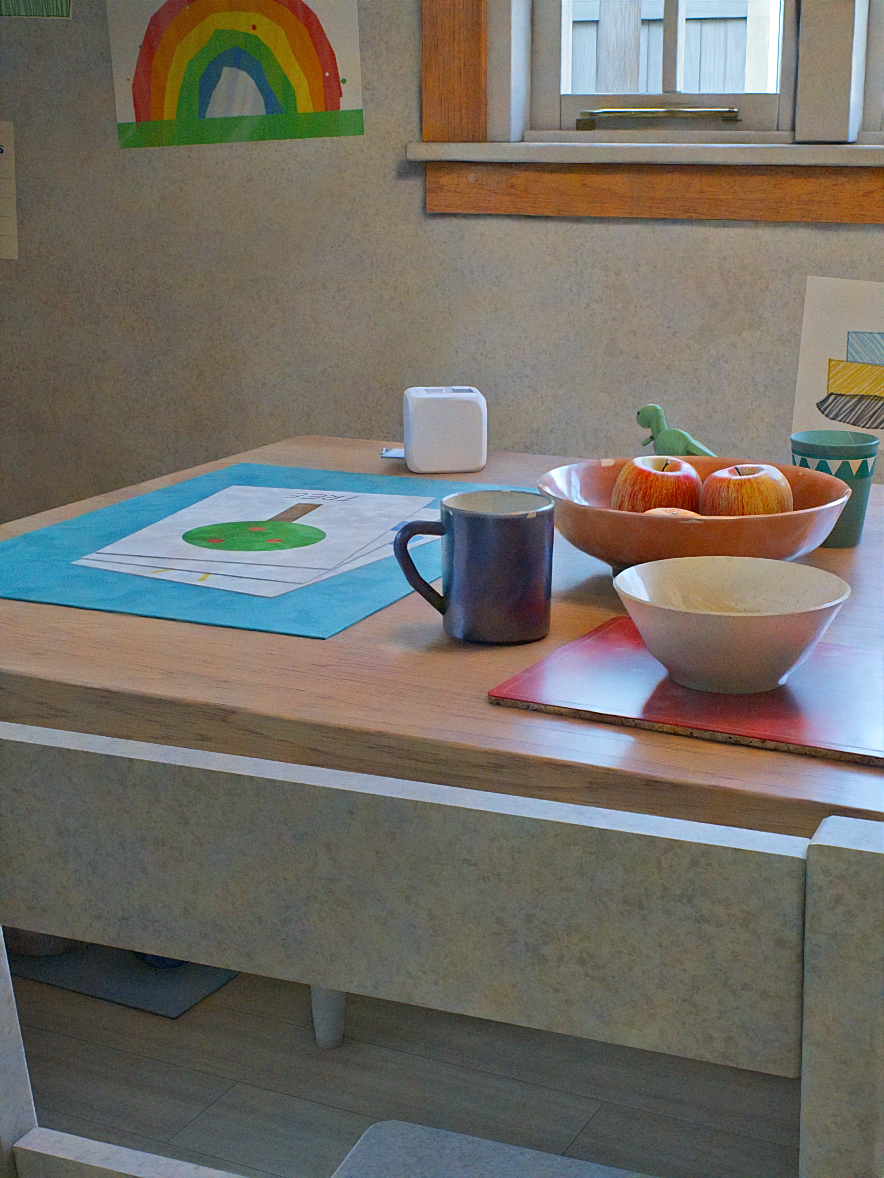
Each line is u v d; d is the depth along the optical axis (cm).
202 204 271.5
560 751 108.3
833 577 120.7
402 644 130.1
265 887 65.4
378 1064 222.4
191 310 276.6
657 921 59.6
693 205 237.0
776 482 146.3
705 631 113.0
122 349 283.8
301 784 63.1
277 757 115.8
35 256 287.2
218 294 273.8
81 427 290.7
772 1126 208.8
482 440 191.0
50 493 296.5
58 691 122.6
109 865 67.9
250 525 164.8
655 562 124.7
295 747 115.0
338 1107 212.8
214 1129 208.2
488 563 127.7
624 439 250.3
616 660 124.1
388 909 63.7
